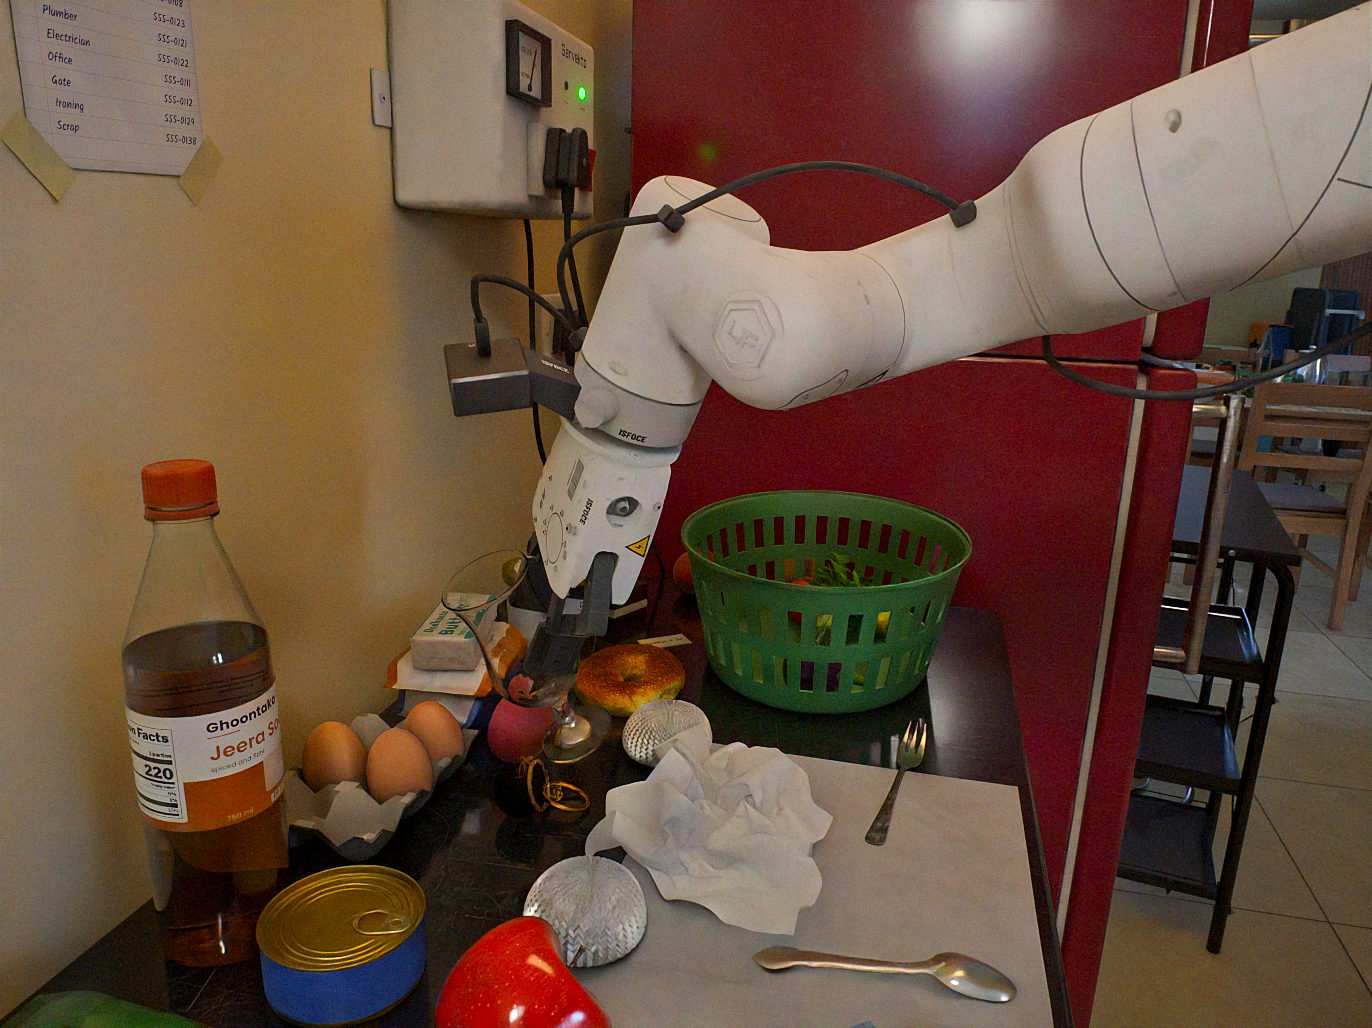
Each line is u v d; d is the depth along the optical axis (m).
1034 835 0.660
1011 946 0.549
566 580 0.563
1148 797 2.099
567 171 0.790
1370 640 3.386
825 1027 0.487
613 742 0.772
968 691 0.883
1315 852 2.121
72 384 0.491
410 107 0.741
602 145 1.225
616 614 0.998
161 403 0.552
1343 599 3.441
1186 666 1.163
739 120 1.104
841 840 0.648
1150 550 1.107
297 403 0.674
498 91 0.725
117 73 0.498
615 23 1.231
